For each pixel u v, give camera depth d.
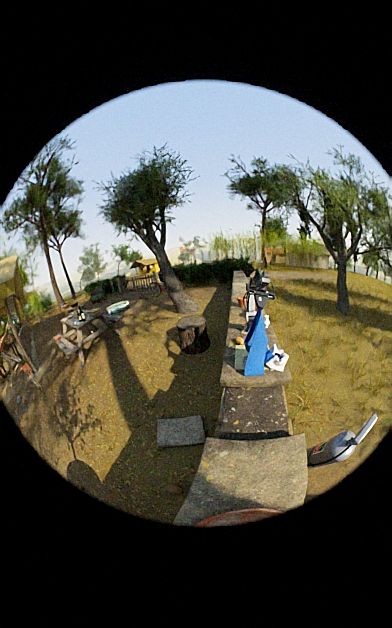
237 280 3.443
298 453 0.157
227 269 5.825
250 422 0.430
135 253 31.825
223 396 0.631
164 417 0.932
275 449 0.222
